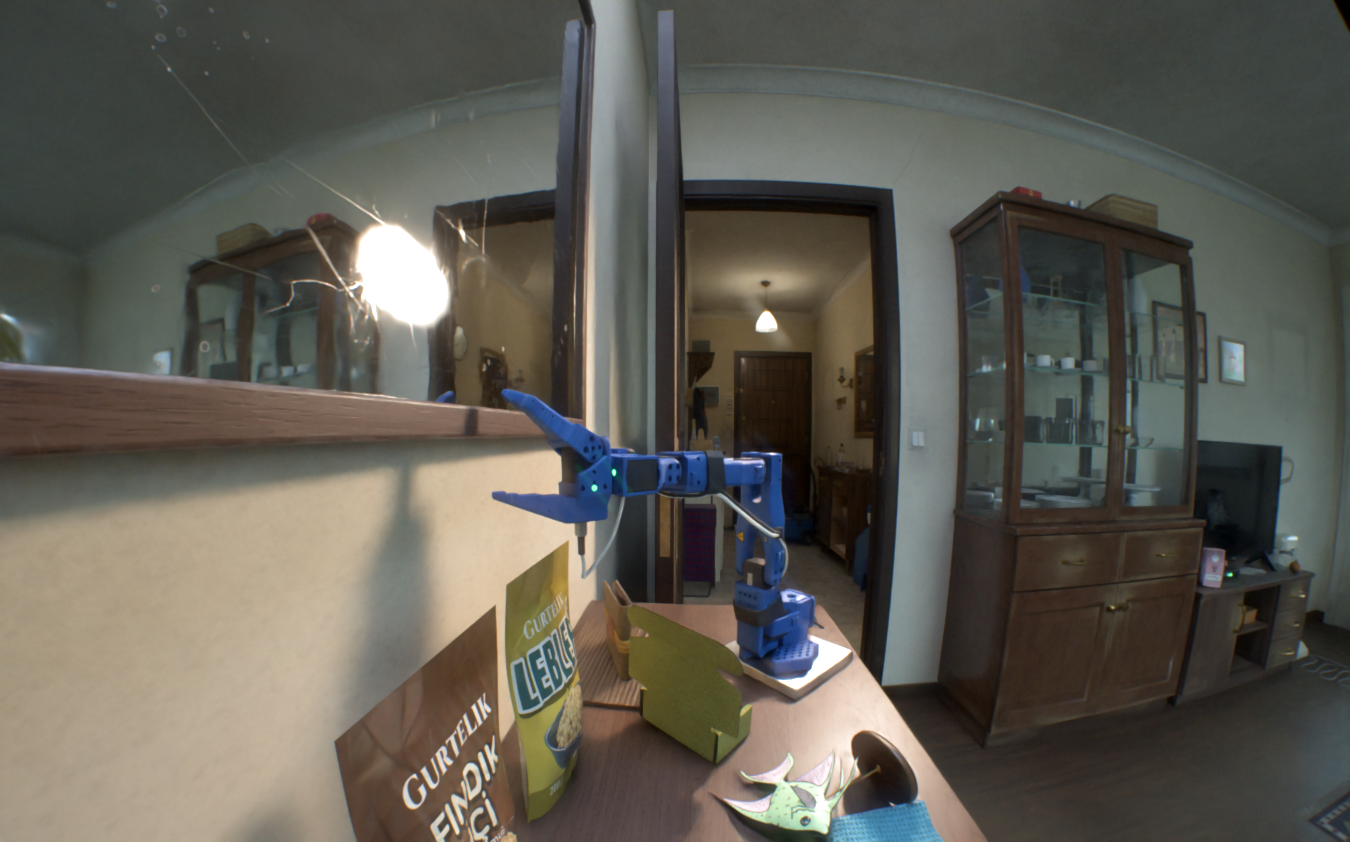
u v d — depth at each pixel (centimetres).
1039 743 136.4
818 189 171.5
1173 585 126.0
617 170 104.5
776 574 50.8
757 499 53.5
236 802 13.3
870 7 125.4
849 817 29.4
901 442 176.8
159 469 11.5
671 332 89.7
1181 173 147.7
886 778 31.8
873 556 185.5
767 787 35.5
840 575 371.1
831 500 409.7
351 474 22.7
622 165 111.7
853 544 366.3
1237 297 149.3
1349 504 130.6
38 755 6.2
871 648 183.7
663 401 90.8
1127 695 130.8
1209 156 132.5
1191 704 128.2
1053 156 159.0
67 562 8.0
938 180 166.8
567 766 35.6
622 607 52.8
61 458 7.9
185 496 12.6
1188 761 100.8
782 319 574.4
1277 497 132.5
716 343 585.2
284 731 16.6
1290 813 61.1
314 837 17.2
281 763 16.1
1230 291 149.8
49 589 7.4
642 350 165.0
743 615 52.8
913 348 173.6
